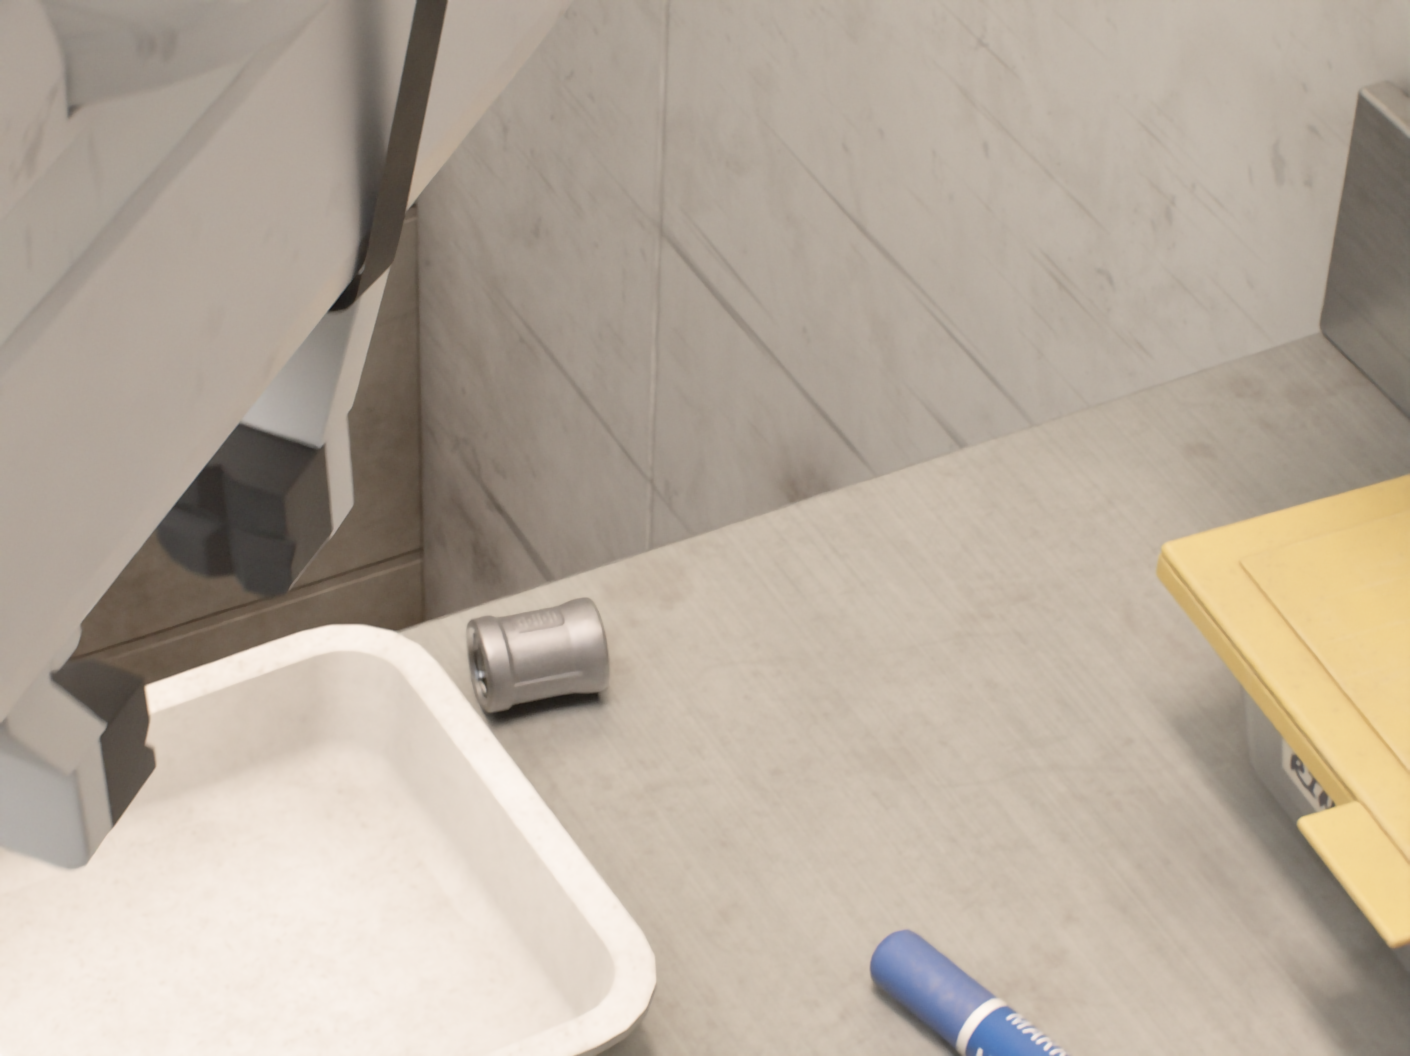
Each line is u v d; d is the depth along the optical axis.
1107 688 1.106
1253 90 1.252
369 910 1.031
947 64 1.430
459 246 1.937
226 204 0.385
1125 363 1.377
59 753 0.407
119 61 0.349
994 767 1.081
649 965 0.976
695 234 1.677
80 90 0.350
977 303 1.463
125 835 1.047
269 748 1.063
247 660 1.054
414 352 2.037
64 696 0.403
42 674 0.396
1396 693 1.011
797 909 1.040
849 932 1.034
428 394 2.041
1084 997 1.019
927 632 1.121
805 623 1.123
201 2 0.350
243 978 1.012
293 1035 0.998
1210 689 1.107
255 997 1.008
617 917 0.988
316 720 1.066
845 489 1.167
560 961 1.003
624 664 1.108
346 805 1.059
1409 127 1.156
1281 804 1.074
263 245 0.395
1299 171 1.242
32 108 0.344
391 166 0.412
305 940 1.023
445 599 2.112
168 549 0.457
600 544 1.883
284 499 0.442
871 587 1.135
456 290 1.959
